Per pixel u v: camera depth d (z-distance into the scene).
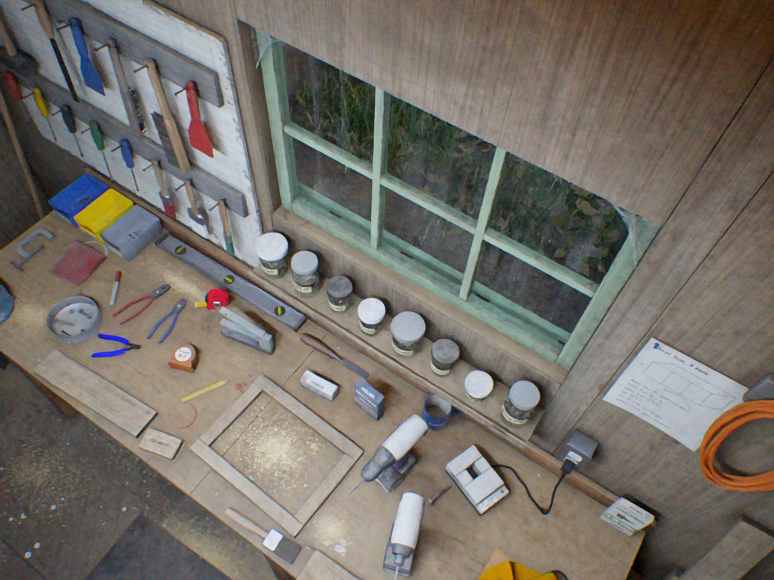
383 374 1.984
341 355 2.012
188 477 1.781
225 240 1.891
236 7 1.240
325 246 1.718
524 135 1.052
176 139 1.630
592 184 1.042
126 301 2.080
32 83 1.978
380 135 1.337
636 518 1.654
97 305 2.067
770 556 1.525
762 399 1.121
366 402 1.847
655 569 1.947
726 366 1.161
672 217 0.998
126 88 1.592
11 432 2.722
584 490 1.797
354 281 1.755
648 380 1.315
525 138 1.055
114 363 1.958
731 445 1.313
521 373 1.590
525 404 1.506
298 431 1.869
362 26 1.088
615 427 1.517
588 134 0.979
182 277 2.141
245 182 1.681
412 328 1.615
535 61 0.942
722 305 1.065
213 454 1.800
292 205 1.749
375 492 1.784
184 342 2.009
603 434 1.570
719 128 0.854
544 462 1.818
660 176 0.958
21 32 1.817
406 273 1.657
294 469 1.808
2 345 1.973
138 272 2.144
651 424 1.423
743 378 1.158
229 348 2.006
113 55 1.516
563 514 1.777
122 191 2.249
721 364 1.164
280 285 1.810
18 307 2.048
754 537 1.451
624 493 1.721
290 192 1.711
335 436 1.847
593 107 0.941
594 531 1.757
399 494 1.784
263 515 1.735
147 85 1.618
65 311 2.045
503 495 1.753
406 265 1.648
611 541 1.745
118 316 2.049
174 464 1.799
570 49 0.897
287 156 1.605
